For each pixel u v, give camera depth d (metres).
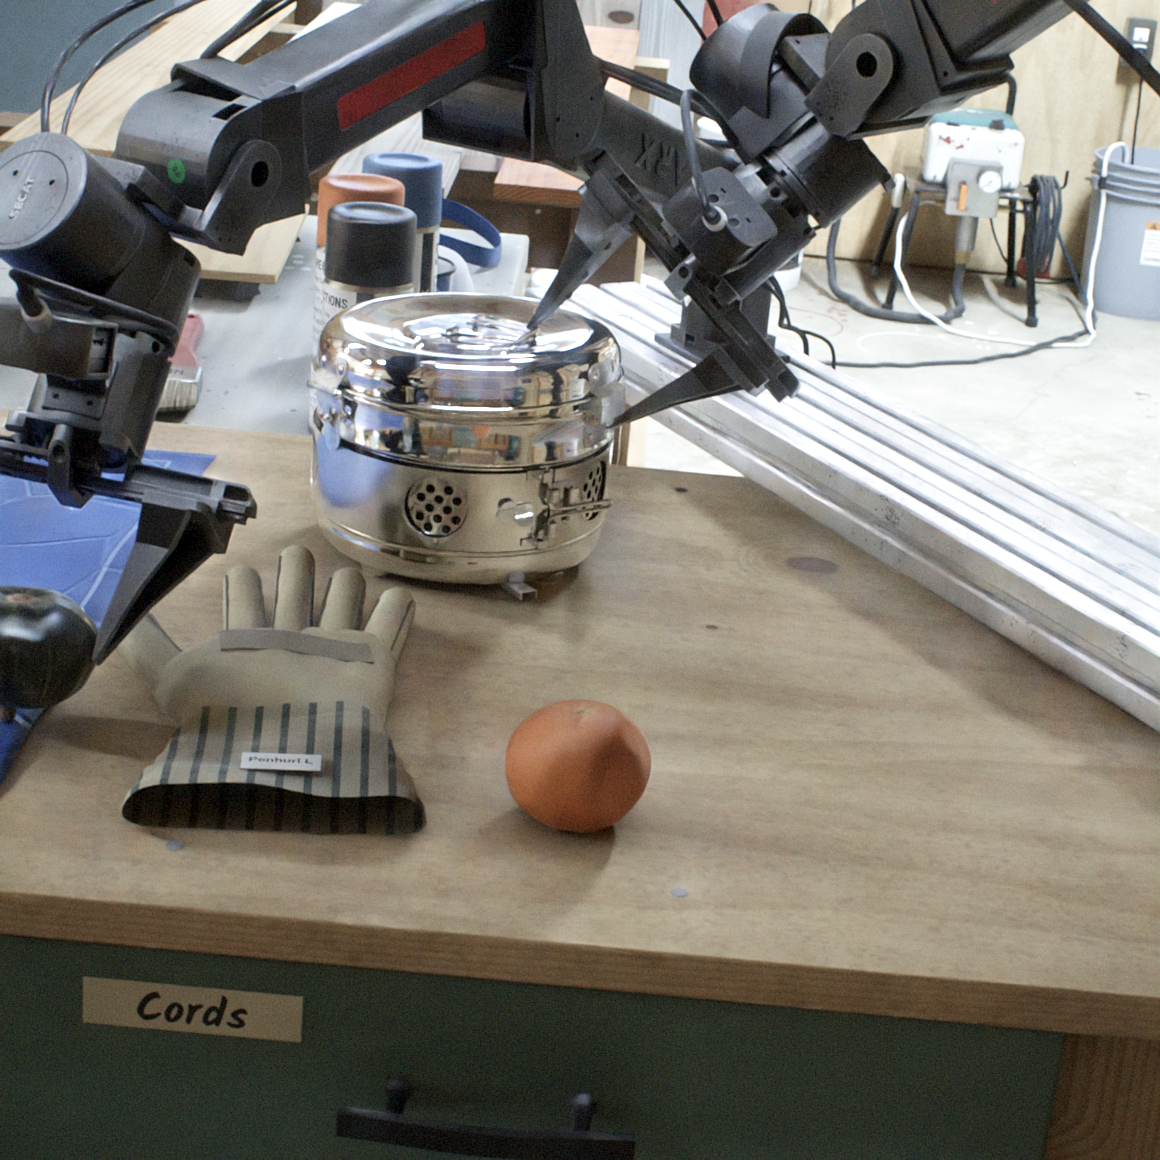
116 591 1.026
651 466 4.141
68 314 1.005
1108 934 0.949
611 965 0.907
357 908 0.916
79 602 1.171
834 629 1.235
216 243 1.073
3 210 1.017
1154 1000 0.905
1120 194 5.407
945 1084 0.933
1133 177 5.374
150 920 0.906
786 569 1.313
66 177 1.009
